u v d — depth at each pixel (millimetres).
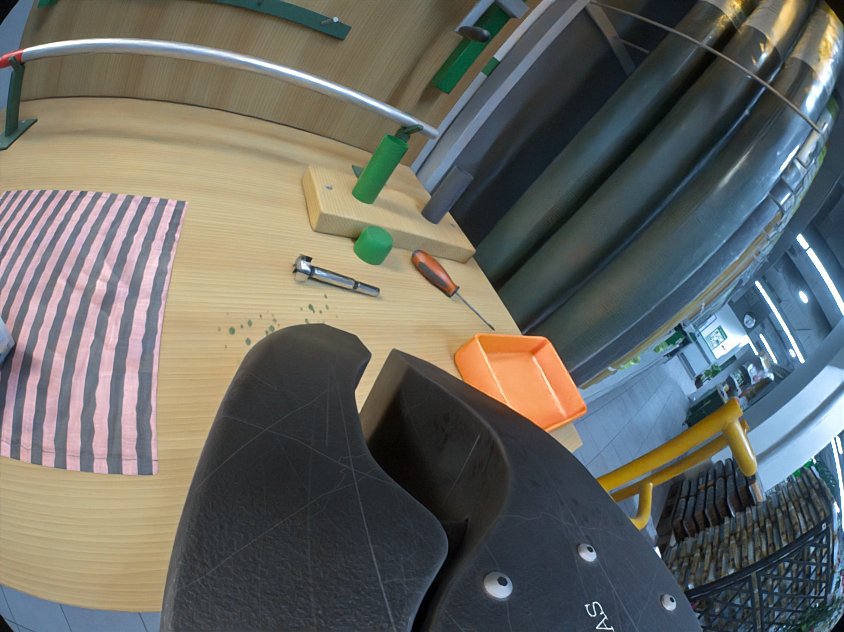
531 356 431
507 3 355
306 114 500
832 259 1666
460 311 410
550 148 766
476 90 595
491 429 56
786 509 699
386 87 512
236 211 291
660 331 886
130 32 188
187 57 214
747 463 667
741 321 6709
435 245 446
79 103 204
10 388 68
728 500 1361
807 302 2657
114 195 198
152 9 179
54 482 71
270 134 446
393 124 591
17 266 97
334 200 353
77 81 181
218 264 240
